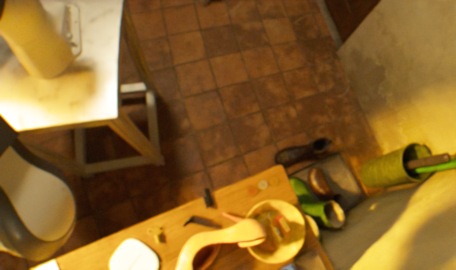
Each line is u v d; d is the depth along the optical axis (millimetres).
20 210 116
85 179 822
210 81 1347
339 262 830
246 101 1441
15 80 335
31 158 140
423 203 1084
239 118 1390
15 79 336
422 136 1550
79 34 461
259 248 587
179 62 1266
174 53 1260
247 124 1404
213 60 1390
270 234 618
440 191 1135
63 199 164
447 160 1207
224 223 572
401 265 641
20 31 272
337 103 1796
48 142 744
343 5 1855
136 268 411
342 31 1946
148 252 440
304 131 1599
